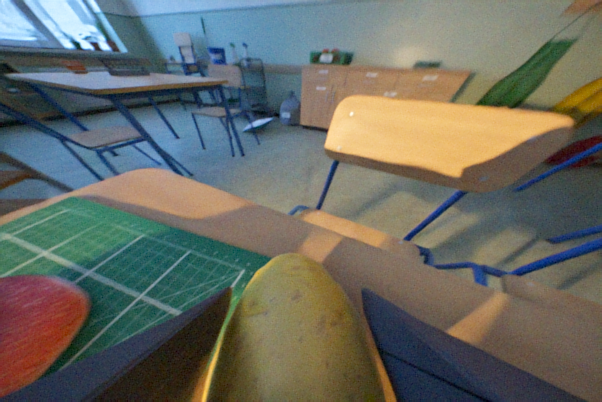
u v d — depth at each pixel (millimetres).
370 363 54
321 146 1967
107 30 2577
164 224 147
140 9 2451
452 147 295
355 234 474
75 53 2355
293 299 63
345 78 1734
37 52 2130
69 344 85
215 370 52
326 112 2099
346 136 366
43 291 86
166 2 2232
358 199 1225
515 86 1521
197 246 131
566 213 1168
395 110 300
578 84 1402
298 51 2042
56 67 2287
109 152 1596
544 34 1292
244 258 124
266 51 2189
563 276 812
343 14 1649
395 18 1534
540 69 1384
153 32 2649
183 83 951
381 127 326
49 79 906
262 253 130
